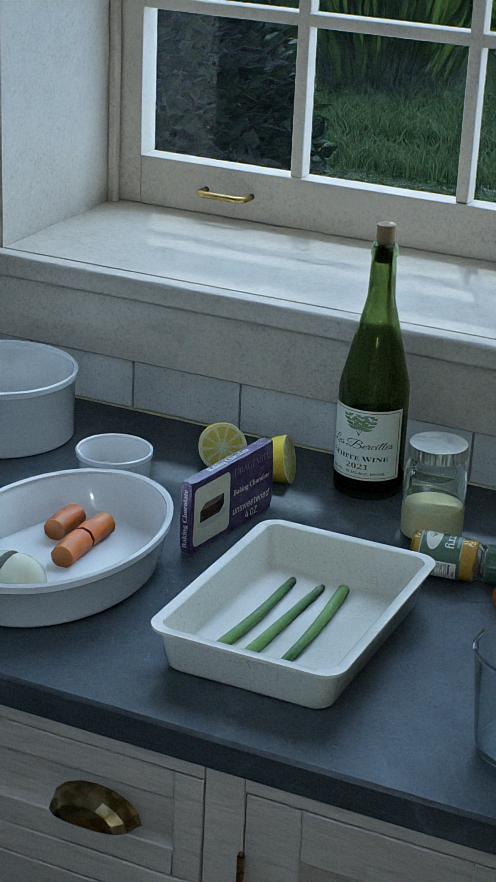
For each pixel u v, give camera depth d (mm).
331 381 2080
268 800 1562
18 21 2164
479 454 2046
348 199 2321
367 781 1475
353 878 1548
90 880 1689
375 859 1530
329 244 2311
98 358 2234
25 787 1696
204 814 1604
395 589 1782
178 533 1903
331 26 2254
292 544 1822
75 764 1646
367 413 1960
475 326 2023
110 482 1912
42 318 2231
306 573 1816
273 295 2098
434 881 1511
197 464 2079
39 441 2077
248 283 2138
